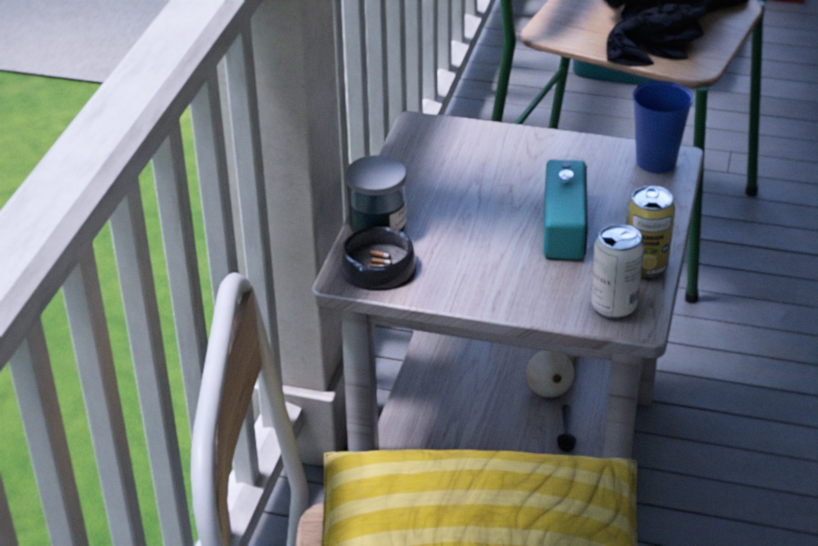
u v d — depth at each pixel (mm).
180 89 1738
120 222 1741
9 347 1418
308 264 2323
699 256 2853
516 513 1709
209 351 1532
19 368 1551
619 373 2130
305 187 2234
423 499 1735
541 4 3841
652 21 2702
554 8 2877
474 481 1752
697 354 2783
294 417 2478
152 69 1748
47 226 1511
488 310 2105
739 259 3004
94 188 1570
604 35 2793
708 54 2733
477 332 2160
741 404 2677
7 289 1432
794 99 3469
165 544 2079
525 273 2169
